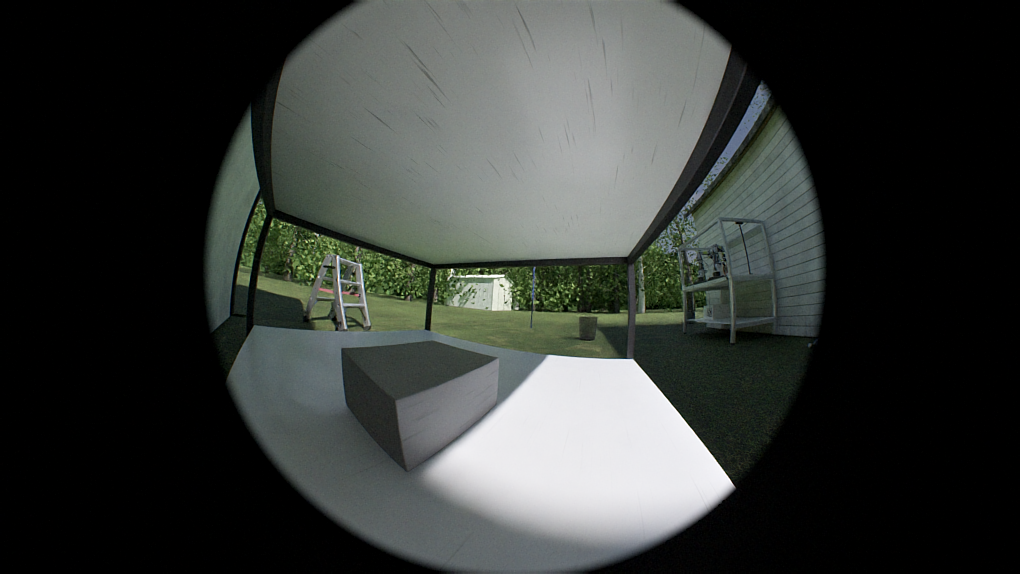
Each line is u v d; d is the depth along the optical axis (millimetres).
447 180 350
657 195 318
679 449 126
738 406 258
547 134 227
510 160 291
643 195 331
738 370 506
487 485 127
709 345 1187
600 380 491
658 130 169
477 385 294
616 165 266
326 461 69
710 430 243
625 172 278
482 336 2365
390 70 105
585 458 173
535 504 98
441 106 176
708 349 1079
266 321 607
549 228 574
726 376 518
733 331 984
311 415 125
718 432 213
